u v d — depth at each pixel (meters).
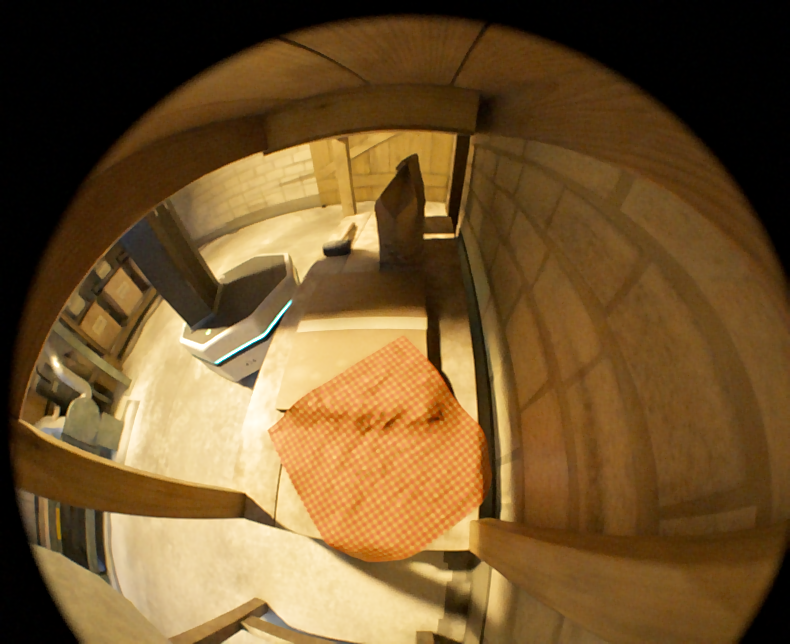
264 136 0.163
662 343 0.105
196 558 0.493
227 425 0.691
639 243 0.098
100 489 0.075
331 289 0.557
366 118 0.183
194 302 0.468
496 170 0.377
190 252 0.392
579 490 0.217
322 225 1.264
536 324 0.344
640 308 0.124
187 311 0.473
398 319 0.511
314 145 0.833
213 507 0.287
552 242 0.250
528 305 0.364
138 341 0.922
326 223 1.276
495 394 0.549
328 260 0.672
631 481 0.140
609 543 0.103
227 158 0.133
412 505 0.396
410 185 0.410
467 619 0.477
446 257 0.676
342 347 0.482
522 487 0.373
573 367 0.245
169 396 0.735
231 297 0.595
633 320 0.136
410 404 0.430
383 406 0.429
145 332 0.951
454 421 0.453
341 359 0.470
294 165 0.998
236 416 0.705
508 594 0.320
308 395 0.428
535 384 0.351
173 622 0.327
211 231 1.373
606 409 0.186
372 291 0.550
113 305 0.671
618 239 0.122
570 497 0.234
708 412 0.062
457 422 0.454
